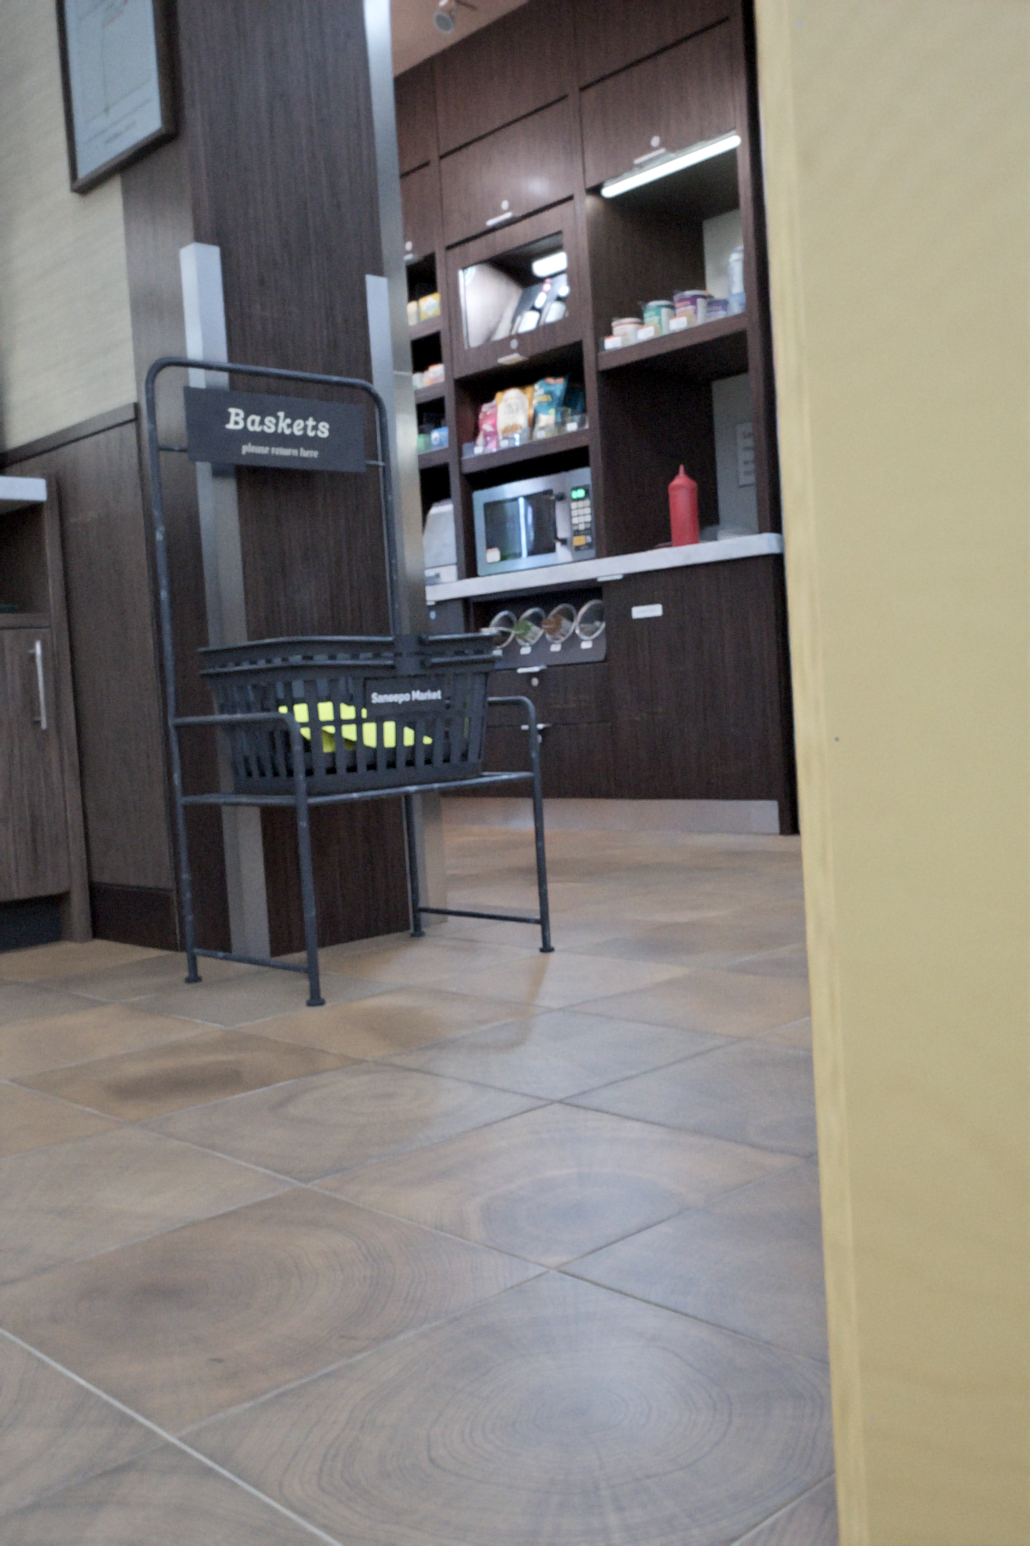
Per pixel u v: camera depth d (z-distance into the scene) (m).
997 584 0.587
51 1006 2.249
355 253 2.693
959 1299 0.620
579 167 4.355
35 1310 1.082
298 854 2.600
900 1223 0.632
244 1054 1.851
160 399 2.584
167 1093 1.683
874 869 0.626
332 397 2.656
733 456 4.707
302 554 2.609
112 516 2.729
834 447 0.621
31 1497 0.820
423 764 2.334
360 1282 1.095
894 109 0.595
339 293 2.668
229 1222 1.243
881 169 0.600
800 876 3.183
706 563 4.156
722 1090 1.550
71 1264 1.169
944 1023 0.614
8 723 2.792
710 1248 1.118
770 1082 1.569
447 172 4.778
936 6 0.583
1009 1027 0.598
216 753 2.545
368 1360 0.964
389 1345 0.985
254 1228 1.224
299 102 2.610
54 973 2.546
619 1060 1.703
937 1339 0.627
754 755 4.062
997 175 0.574
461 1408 0.891
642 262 4.521
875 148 0.601
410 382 2.793
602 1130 1.436
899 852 0.619
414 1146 1.423
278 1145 1.454
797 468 0.632
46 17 2.769
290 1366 0.963
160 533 2.336
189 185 2.461
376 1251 1.156
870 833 0.626
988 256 0.579
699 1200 1.224
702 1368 0.923
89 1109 1.637
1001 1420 0.613
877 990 0.630
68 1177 1.394
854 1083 0.639
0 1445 0.881
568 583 4.558
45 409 2.901
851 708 0.626
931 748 0.608
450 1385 0.922
